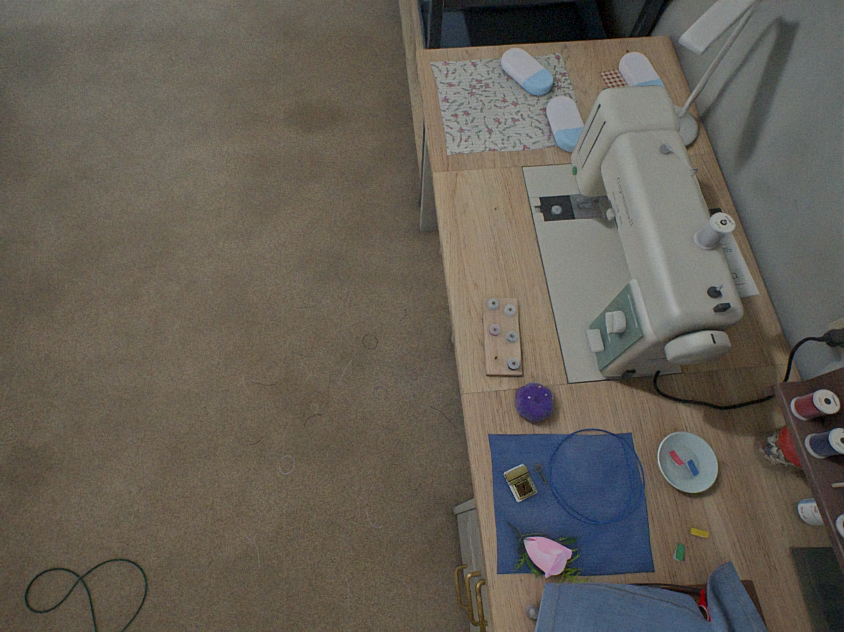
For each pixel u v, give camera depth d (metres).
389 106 2.132
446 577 1.490
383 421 1.653
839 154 0.838
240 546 1.510
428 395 1.687
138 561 1.491
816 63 0.868
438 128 1.143
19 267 1.831
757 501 0.864
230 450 1.611
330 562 1.499
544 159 1.117
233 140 2.054
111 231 1.891
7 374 1.688
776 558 0.832
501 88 1.188
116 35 2.250
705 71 1.145
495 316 0.966
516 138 1.136
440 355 1.738
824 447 0.686
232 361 1.717
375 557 1.506
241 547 1.510
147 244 1.874
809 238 0.907
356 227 1.915
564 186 1.092
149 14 2.301
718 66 1.102
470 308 0.984
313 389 1.687
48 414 1.642
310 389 1.687
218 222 1.913
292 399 1.674
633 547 0.833
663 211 0.754
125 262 1.846
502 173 1.101
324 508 1.553
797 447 0.722
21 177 1.971
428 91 1.182
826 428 0.724
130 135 2.054
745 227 1.060
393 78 2.189
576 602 0.776
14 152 2.012
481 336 0.964
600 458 0.884
